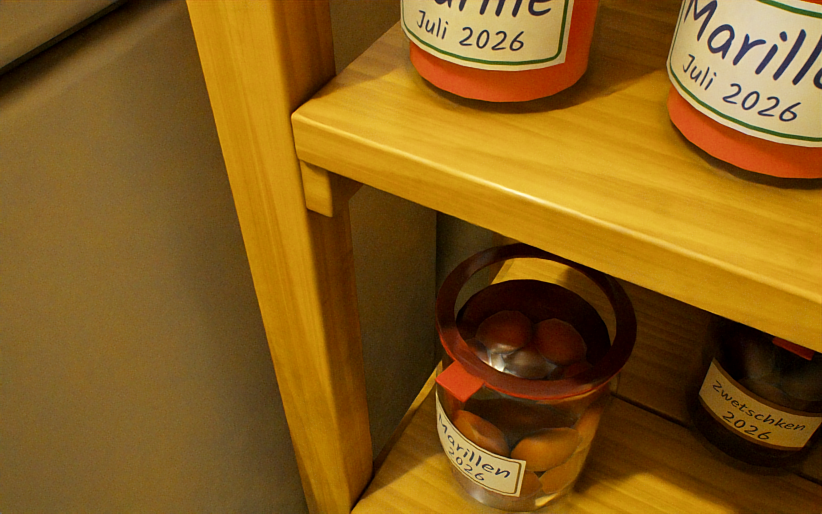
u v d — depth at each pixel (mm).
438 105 270
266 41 251
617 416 537
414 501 492
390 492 497
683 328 593
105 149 318
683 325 595
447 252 813
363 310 628
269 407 538
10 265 296
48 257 311
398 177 259
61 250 316
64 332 334
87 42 301
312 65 271
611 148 252
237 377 483
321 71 278
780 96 212
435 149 252
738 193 236
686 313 604
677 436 525
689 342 583
